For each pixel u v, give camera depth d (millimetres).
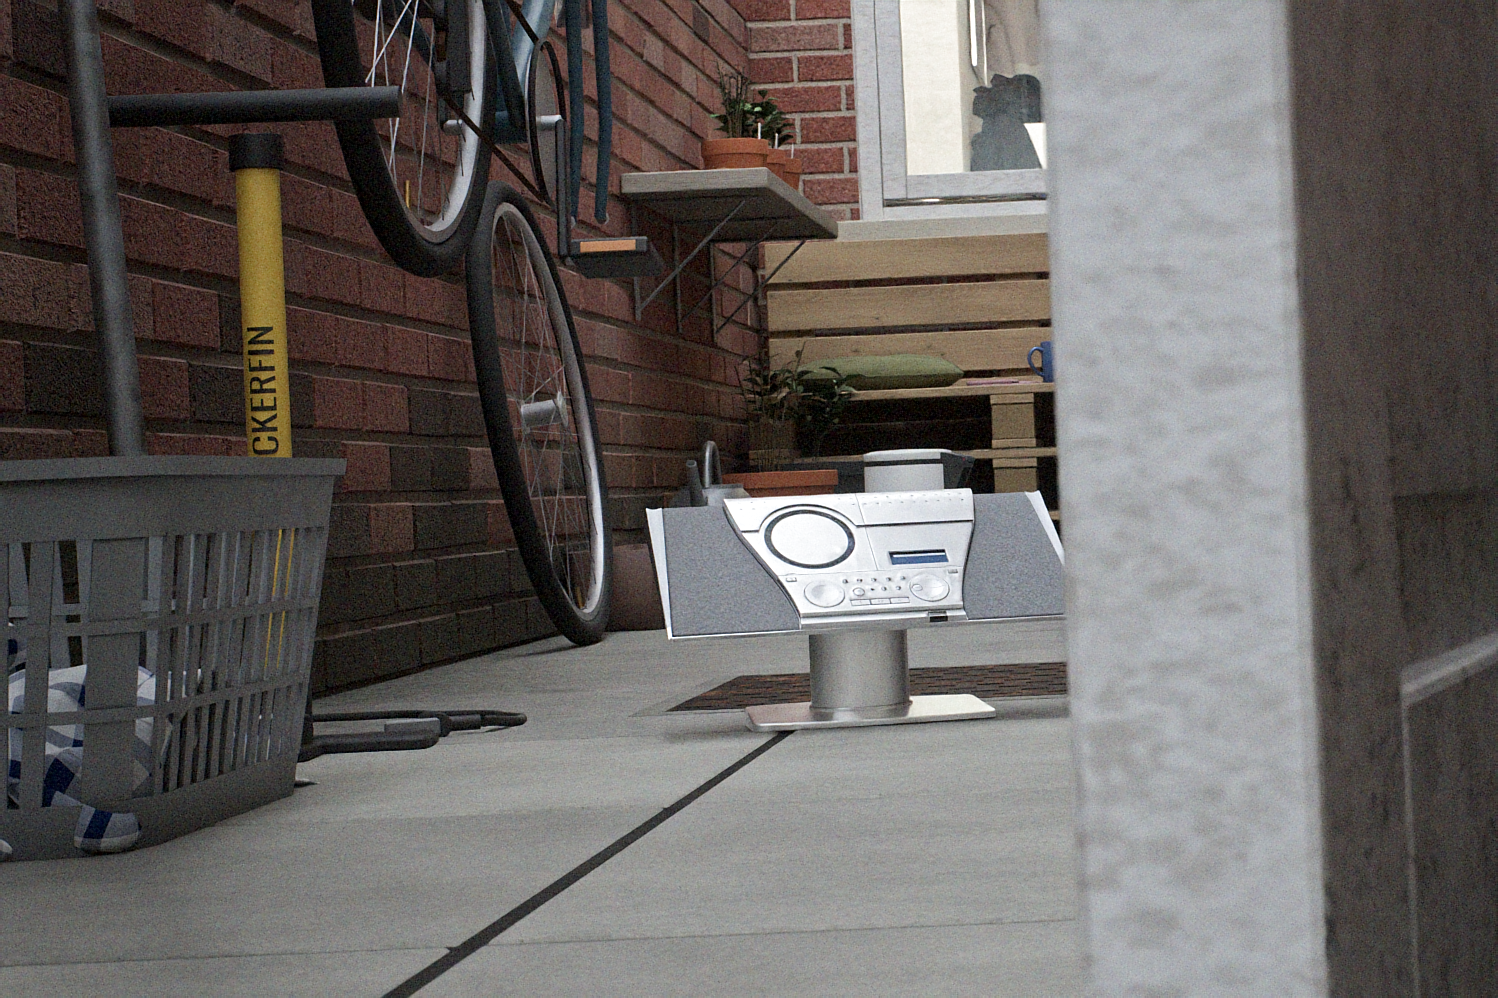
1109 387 731
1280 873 722
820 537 2777
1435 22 1013
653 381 5982
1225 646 725
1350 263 782
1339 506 755
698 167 6700
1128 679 731
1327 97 762
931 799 2082
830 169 7635
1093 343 732
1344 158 781
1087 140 731
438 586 4158
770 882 1676
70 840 1955
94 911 1683
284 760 2291
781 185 5884
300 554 2285
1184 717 727
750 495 6148
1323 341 744
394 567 3933
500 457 4241
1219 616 725
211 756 2115
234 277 3297
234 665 2147
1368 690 782
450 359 4284
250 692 2188
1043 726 2659
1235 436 724
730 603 2701
